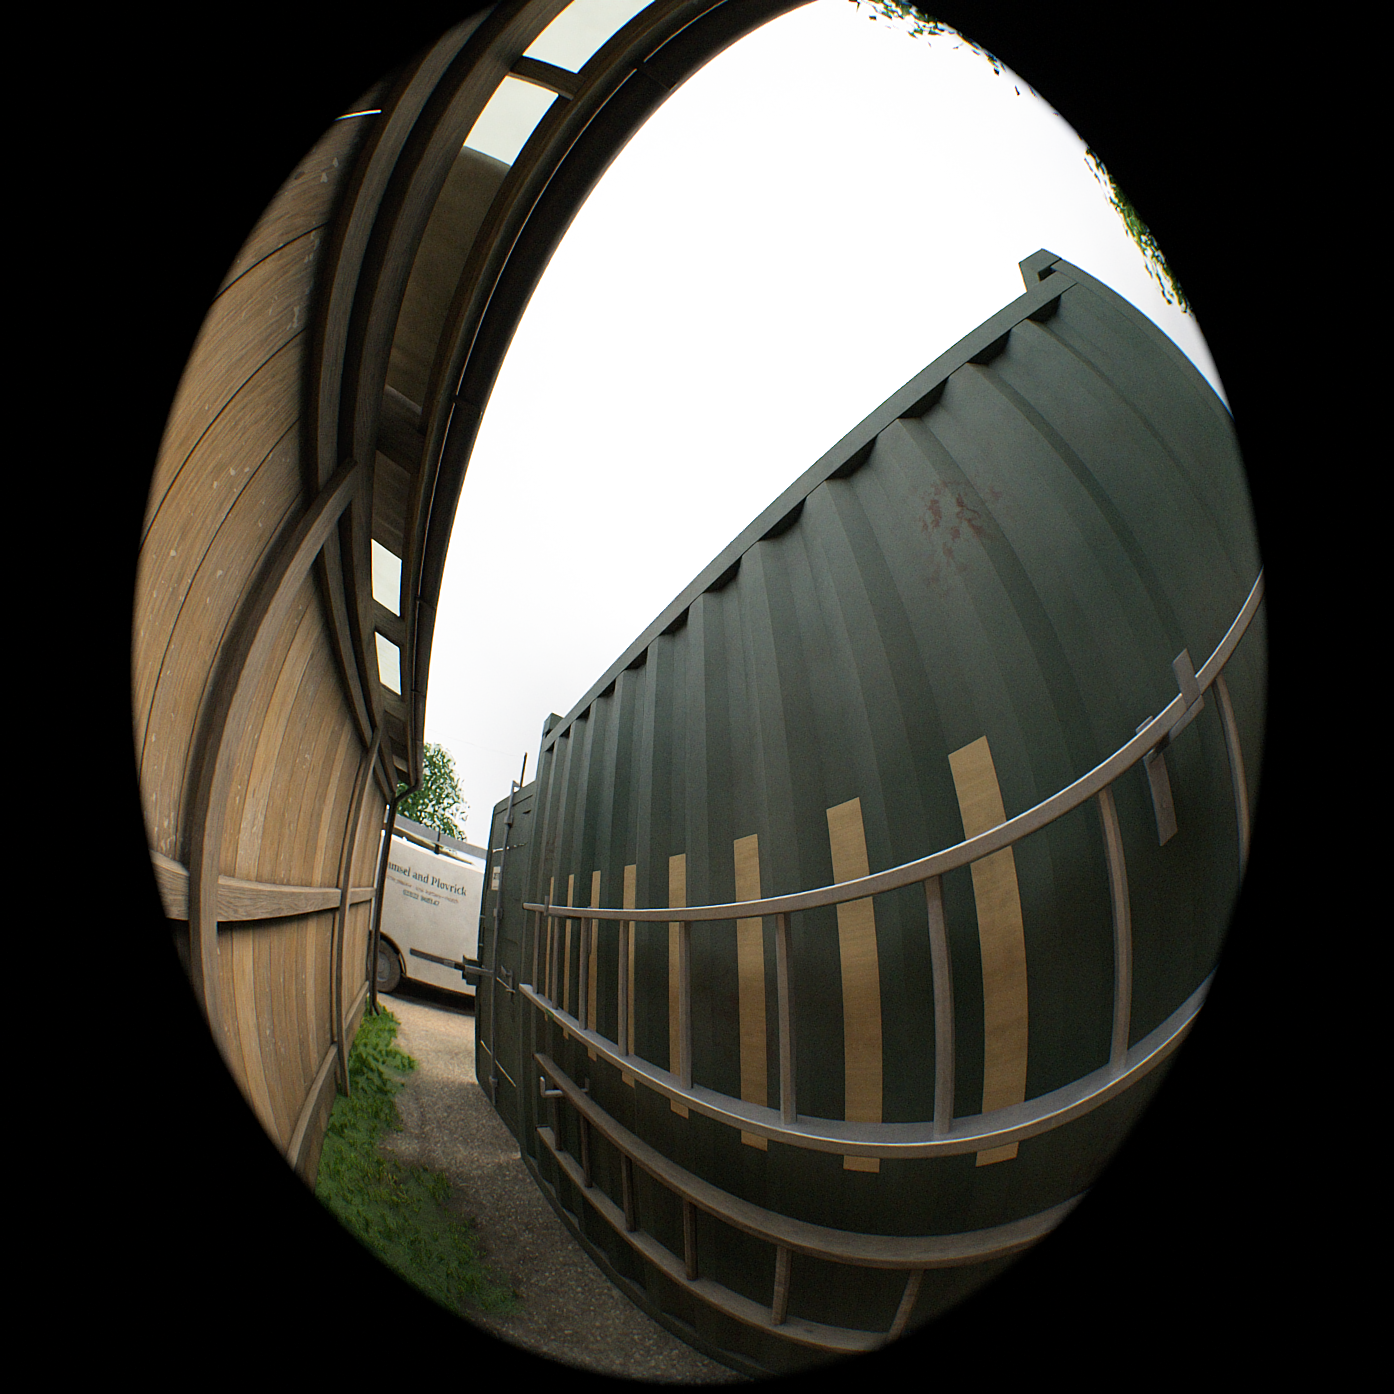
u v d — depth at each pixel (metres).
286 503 0.378
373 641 1.331
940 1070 0.256
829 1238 0.189
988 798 0.447
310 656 0.726
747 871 0.803
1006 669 0.453
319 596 0.707
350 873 1.327
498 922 2.163
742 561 1.162
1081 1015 0.159
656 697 1.325
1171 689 0.167
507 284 0.551
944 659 0.587
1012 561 0.494
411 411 0.793
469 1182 0.614
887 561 0.755
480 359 0.673
